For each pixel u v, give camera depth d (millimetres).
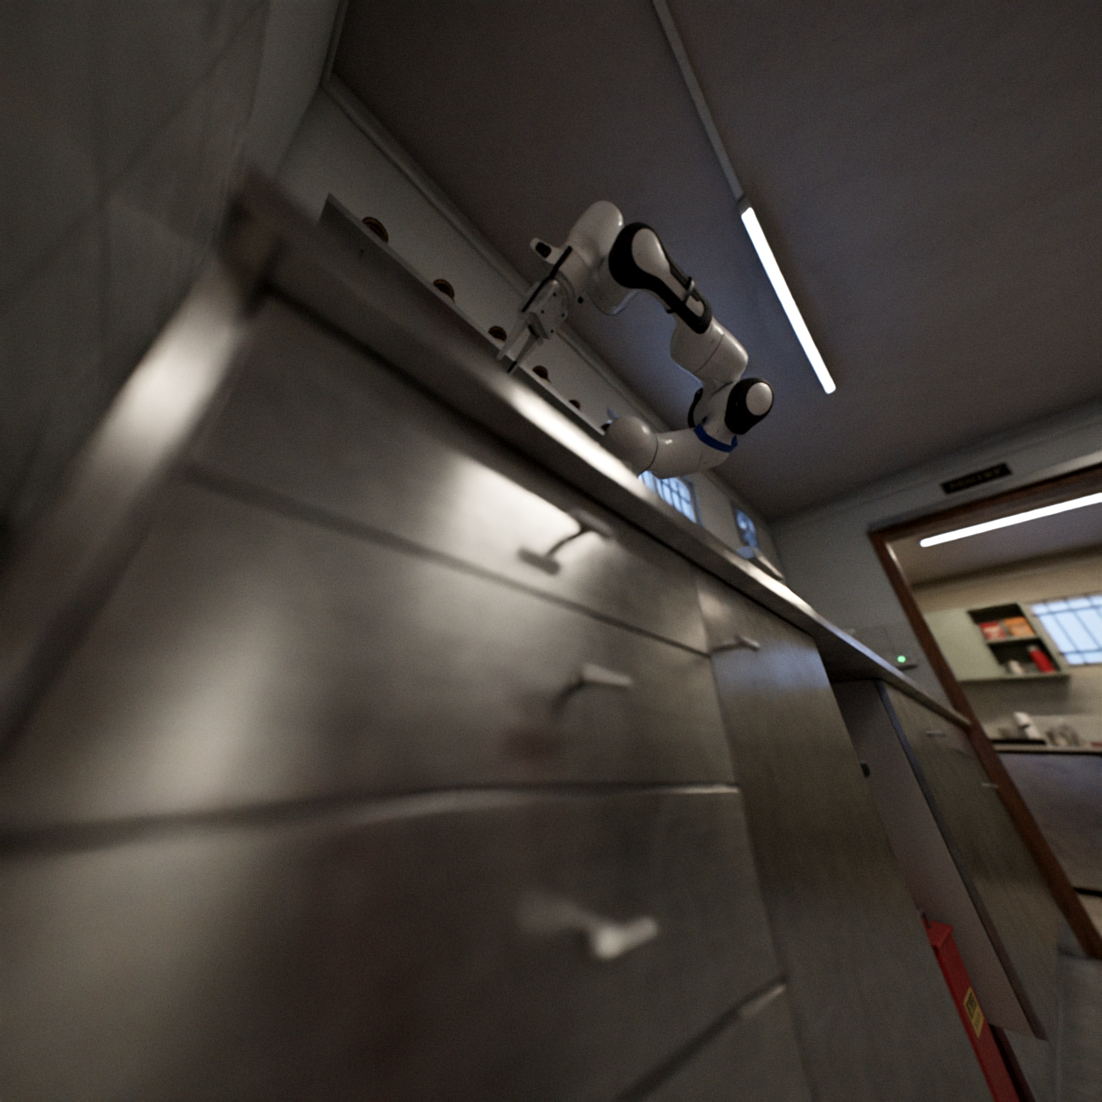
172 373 214
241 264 260
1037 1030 1003
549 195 1595
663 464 925
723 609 631
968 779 1765
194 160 503
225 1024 159
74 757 154
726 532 2701
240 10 496
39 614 160
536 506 385
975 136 1537
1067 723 3849
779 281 1826
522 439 382
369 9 1271
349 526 249
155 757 166
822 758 696
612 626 406
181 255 578
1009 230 1781
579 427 1376
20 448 386
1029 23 1351
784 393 2400
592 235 825
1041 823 3414
